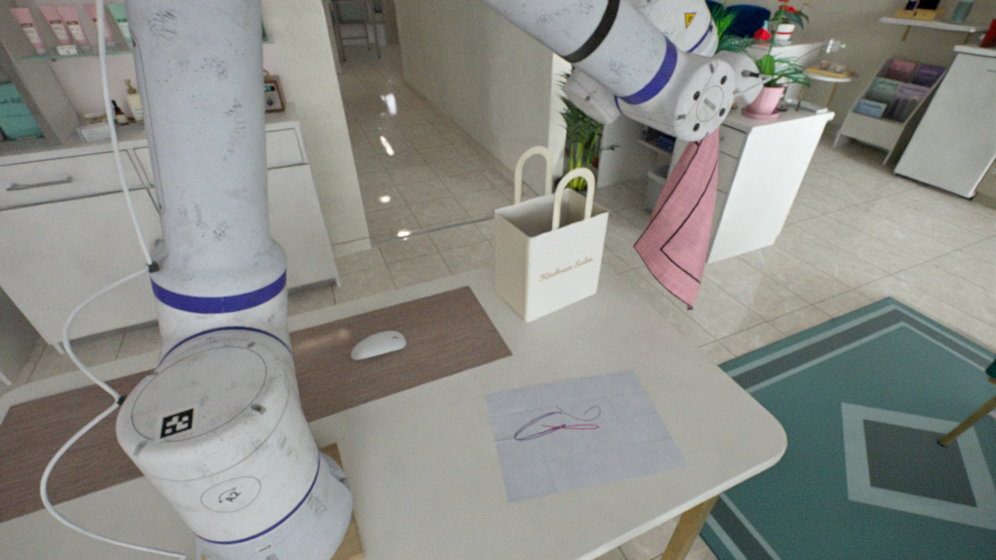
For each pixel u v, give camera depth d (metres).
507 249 0.972
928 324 2.089
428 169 3.593
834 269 2.455
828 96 4.156
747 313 2.165
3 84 1.575
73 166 1.633
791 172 2.362
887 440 1.601
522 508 0.674
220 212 0.517
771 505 1.417
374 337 0.935
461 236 2.757
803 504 1.419
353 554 0.608
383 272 2.456
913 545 1.321
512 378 0.877
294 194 1.983
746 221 2.435
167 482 0.439
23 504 0.680
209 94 0.455
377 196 3.208
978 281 2.361
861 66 3.861
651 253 1.061
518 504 0.679
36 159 1.577
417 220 2.922
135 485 0.706
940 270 2.442
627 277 2.406
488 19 3.100
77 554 0.626
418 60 4.952
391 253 2.608
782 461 1.538
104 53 0.412
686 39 0.686
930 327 2.072
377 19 10.611
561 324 1.001
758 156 2.186
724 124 2.360
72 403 0.831
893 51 3.635
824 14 4.024
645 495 0.689
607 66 0.513
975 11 3.158
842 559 1.292
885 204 3.066
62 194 1.664
